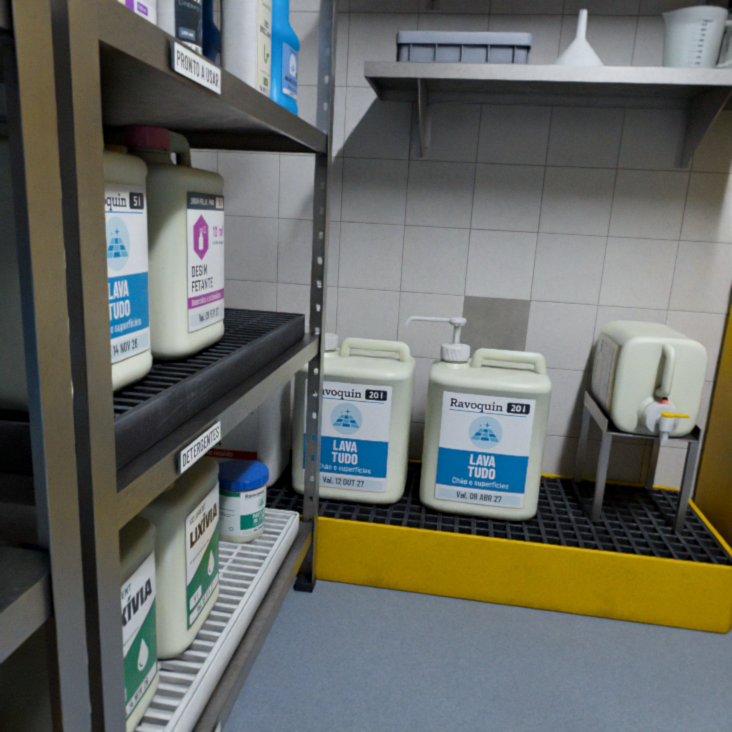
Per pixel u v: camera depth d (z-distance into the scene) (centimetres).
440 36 140.4
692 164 161.2
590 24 157.7
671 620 140.1
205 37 111.0
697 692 121.2
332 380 150.1
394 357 162.8
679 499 150.3
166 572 88.1
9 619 42.8
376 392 149.0
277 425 160.7
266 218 180.8
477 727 109.9
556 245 170.5
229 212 182.0
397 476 155.3
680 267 167.0
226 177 179.9
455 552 144.4
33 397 47.1
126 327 68.0
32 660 66.5
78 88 44.3
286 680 118.5
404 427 153.3
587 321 173.7
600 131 162.7
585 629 138.4
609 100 160.6
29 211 40.5
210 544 99.2
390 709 112.8
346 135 172.4
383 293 180.5
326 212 126.9
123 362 68.3
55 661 52.4
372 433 151.5
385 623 136.7
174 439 69.4
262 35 100.0
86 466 50.3
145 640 79.3
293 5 167.1
